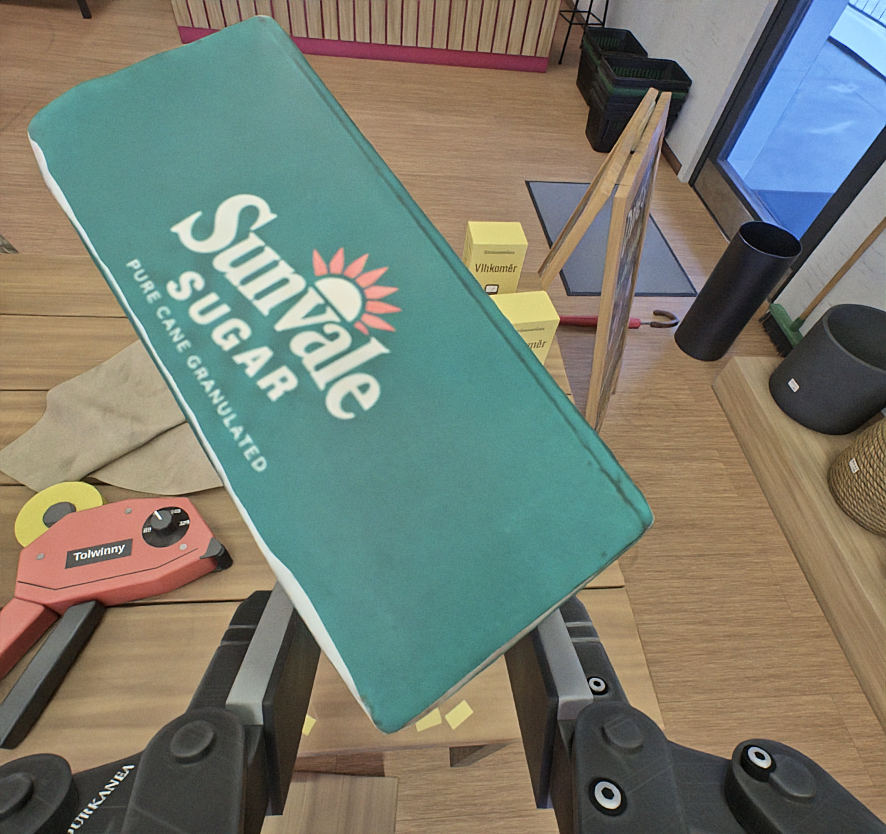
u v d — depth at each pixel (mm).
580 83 3468
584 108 3344
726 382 1852
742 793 63
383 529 56
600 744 68
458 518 58
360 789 441
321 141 70
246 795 69
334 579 55
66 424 547
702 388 1931
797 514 1535
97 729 402
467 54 3519
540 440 61
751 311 1824
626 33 3373
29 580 429
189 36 3347
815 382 1552
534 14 3356
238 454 58
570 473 61
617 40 3406
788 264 1673
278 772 78
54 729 400
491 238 616
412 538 56
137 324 61
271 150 69
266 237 65
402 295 65
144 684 422
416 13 3312
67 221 2185
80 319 655
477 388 62
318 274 64
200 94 71
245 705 74
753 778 64
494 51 3505
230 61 73
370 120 2979
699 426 1819
